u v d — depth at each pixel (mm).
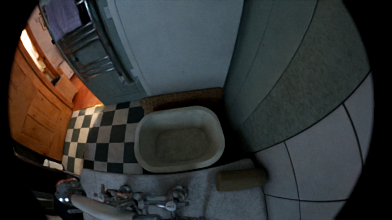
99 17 388
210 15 208
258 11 164
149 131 408
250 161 288
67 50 437
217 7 190
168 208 142
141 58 279
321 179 62
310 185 81
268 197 194
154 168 284
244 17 222
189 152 422
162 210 213
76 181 96
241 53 295
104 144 841
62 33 272
